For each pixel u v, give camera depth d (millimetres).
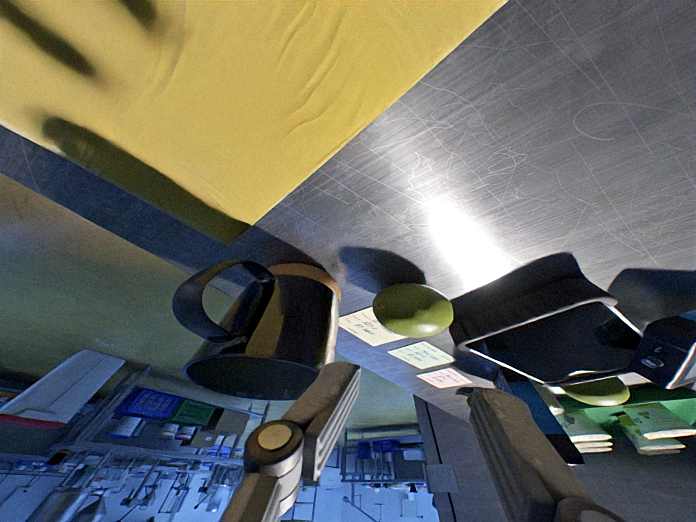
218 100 119
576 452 252
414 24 99
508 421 57
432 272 210
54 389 1892
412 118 125
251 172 145
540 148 134
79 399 1964
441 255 195
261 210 166
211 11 97
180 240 189
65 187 158
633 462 685
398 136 131
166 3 96
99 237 1214
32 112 124
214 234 180
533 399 304
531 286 221
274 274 175
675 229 172
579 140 131
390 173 146
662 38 102
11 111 124
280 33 101
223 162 142
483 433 61
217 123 127
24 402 1748
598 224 170
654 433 380
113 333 1956
